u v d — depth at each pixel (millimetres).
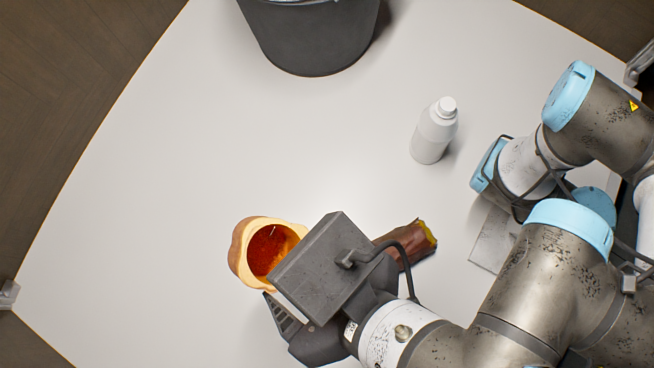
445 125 631
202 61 868
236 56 867
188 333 736
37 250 784
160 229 784
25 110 635
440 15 872
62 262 776
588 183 770
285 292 268
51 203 801
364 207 779
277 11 617
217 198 794
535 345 219
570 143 386
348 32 706
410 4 882
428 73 839
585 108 347
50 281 767
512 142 553
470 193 776
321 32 674
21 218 731
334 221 284
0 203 663
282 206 785
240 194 794
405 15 875
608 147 352
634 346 217
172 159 817
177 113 841
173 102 848
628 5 693
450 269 745
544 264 235
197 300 750
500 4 876
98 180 814
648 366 216
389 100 828
